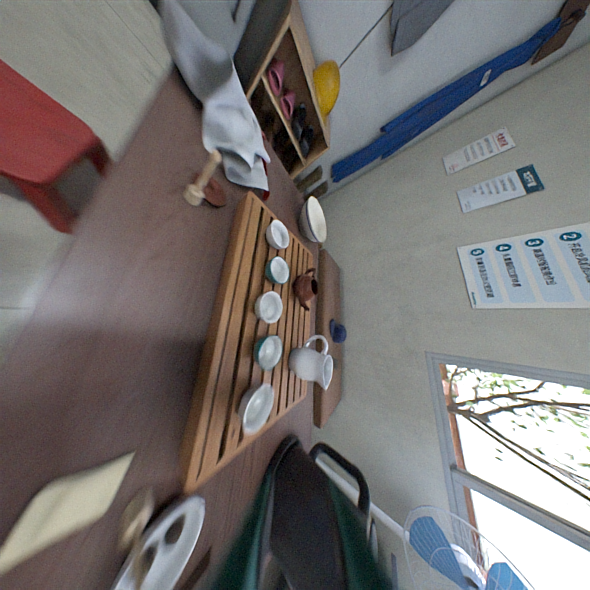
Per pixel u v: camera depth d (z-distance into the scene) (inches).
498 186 32.33
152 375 6.55
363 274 47.74
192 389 7.83
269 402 8.75
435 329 33.36
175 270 7.60
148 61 21.74
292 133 39.65
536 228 27.74
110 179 5.95
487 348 27.99
